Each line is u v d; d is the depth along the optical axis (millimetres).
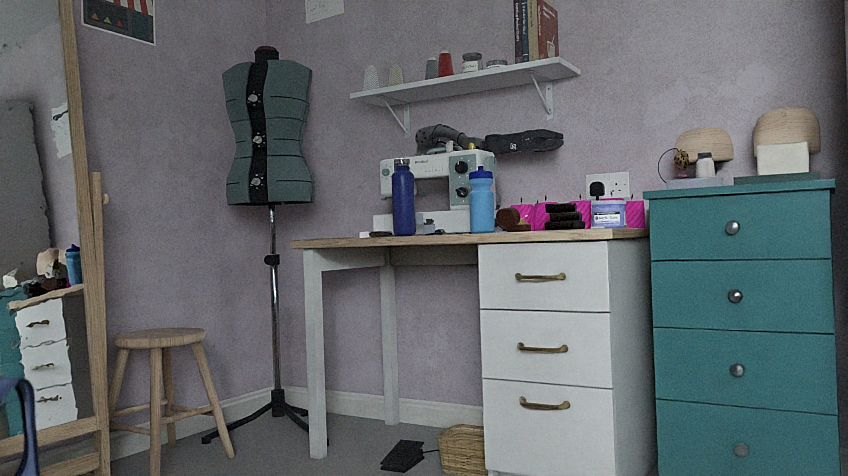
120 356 2274
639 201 2155
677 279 1827
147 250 2546
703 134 1990
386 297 2707
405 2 2727
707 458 1795
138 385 2497
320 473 2174
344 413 2902
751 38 2082
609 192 2305
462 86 2465
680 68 2190
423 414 2697
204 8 2814
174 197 2657
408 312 2744
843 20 1960
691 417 1814
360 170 2856
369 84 2614
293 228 3055
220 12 2887
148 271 2547
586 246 1801
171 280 2634
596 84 2331
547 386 1864
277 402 2622
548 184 2427
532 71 2261
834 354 1644
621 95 2288
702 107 2157
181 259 2676
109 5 2440
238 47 2969
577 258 1814
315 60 2973
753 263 1731
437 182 2664
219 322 2831
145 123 2555
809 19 2003
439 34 2648
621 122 2290
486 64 2354
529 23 2266
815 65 1997
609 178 2301
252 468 2246
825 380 1654
